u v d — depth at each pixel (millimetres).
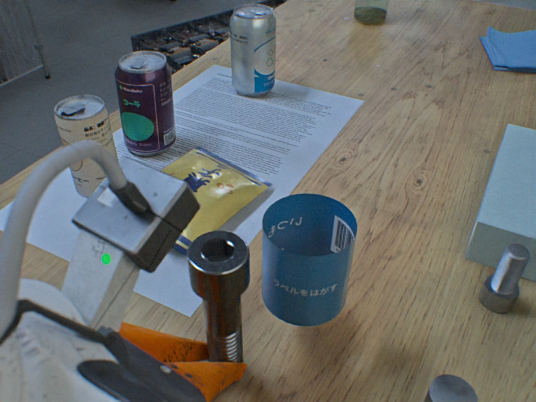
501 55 878
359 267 499
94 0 3285
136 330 318
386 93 784
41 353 170
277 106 747
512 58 868
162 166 626
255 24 692
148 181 239
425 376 407
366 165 634
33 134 2023
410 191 594
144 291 471
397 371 410
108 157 202
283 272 353
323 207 393
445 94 784
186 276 486
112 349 233
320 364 414
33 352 170
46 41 2754
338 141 676
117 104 2221
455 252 517
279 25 1003
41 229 535
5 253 154
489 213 488
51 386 167
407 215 561
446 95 782
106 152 201
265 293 389
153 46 2372
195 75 825
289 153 652
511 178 532
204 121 711
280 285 363
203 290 318
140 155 640
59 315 177
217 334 355
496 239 480
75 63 2542
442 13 1068
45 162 168
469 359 420
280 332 438
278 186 598
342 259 348
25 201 158
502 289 446
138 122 606
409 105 756
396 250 518
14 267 156
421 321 449
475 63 874
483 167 634
